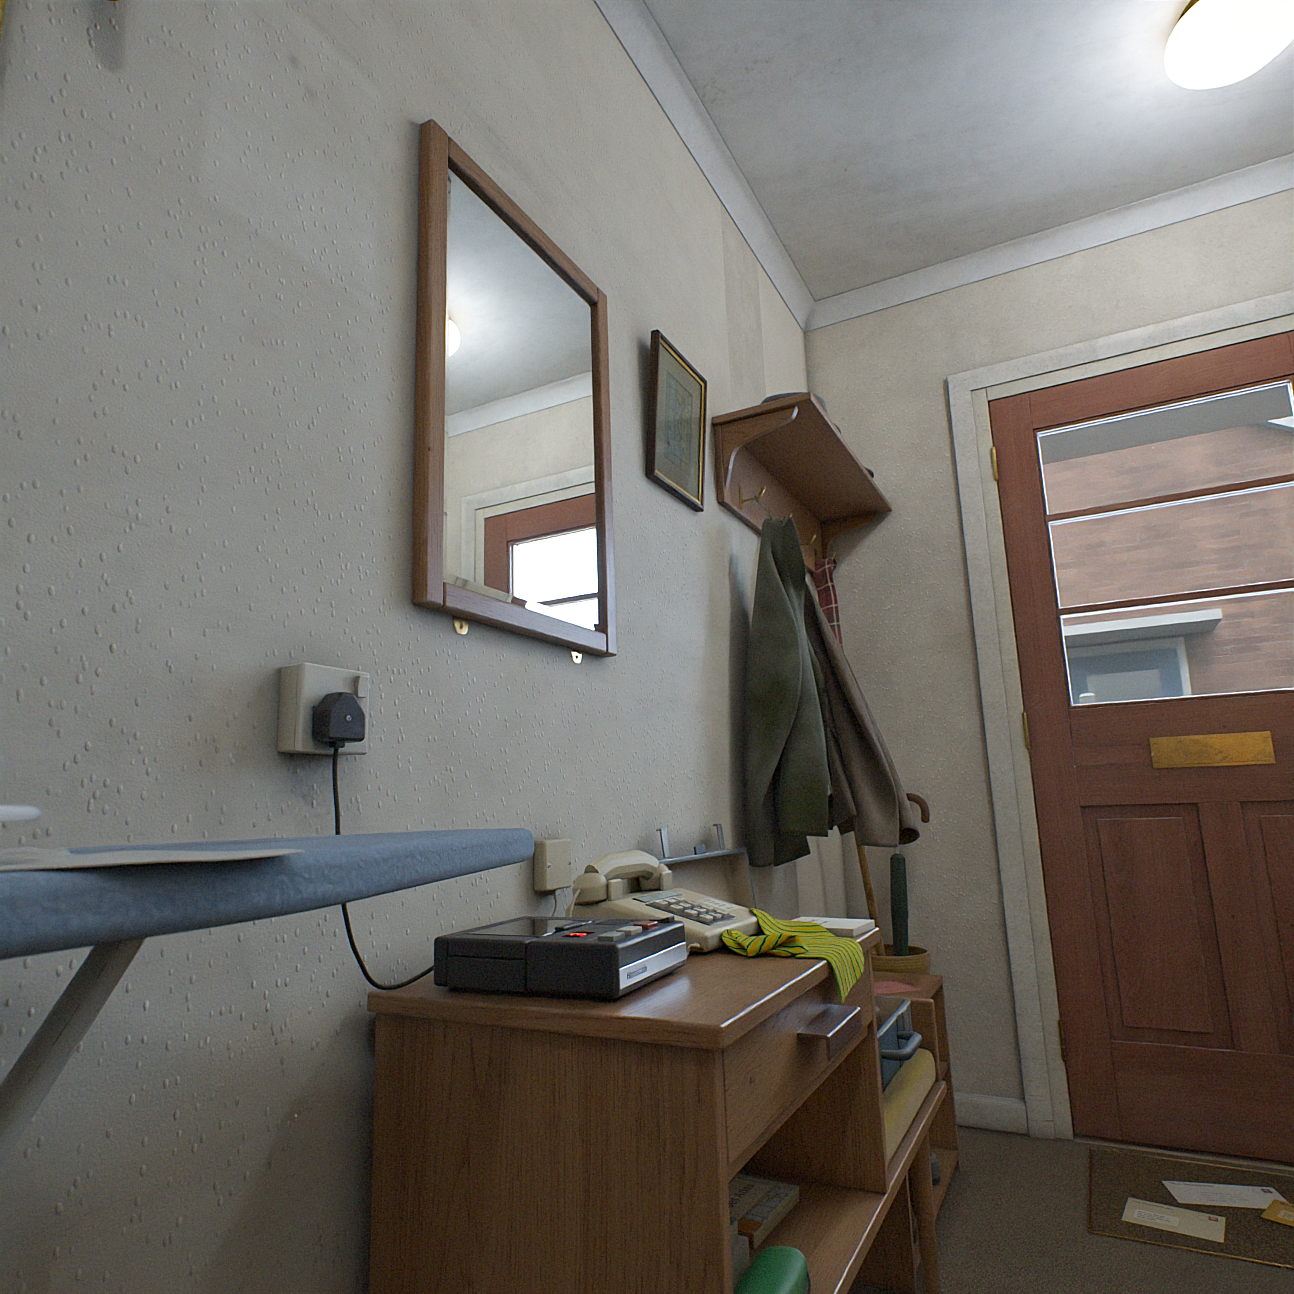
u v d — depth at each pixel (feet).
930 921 7.852
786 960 3.103
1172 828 7.089
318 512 2.930
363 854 1.404
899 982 6.649
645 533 5.215
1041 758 7.618
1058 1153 6.829
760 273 8.122
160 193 2.531
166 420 2.464
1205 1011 6.802
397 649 3.194
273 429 2.800
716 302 6.889
